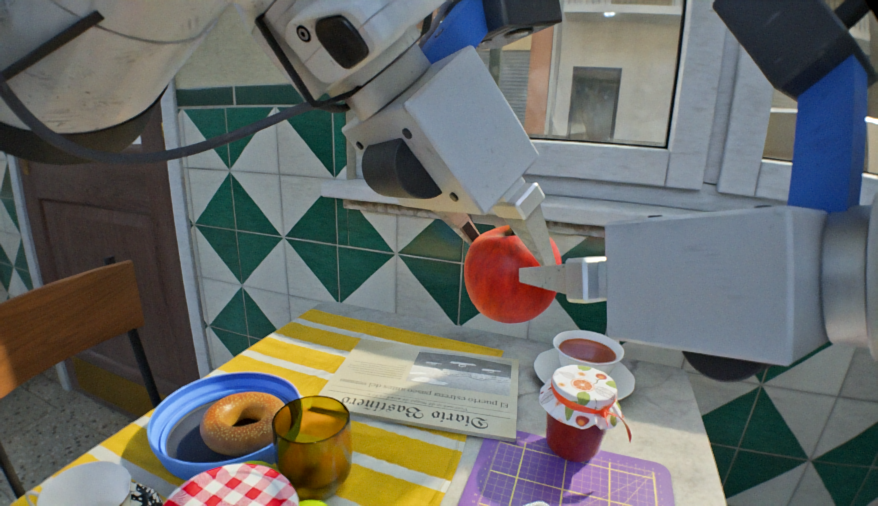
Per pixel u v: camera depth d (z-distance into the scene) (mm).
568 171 786
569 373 502
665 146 748
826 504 764
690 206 749
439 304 947
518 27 251
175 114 1045
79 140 176
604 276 184
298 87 212
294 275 1066
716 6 153
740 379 160
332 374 655
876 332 120
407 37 222
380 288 989
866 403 689
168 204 1157
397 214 920
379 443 519
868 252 120
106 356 1535
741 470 813
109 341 1481
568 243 811
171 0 132
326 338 761
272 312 1129
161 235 1203
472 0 252
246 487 264
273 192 1016
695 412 587
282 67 222
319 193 972
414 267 941
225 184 1061
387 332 790
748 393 769
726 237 138
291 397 569
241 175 1034
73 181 1295
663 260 159
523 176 838
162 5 132
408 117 208
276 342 739
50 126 162
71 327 756
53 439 1429
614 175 760
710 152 712
